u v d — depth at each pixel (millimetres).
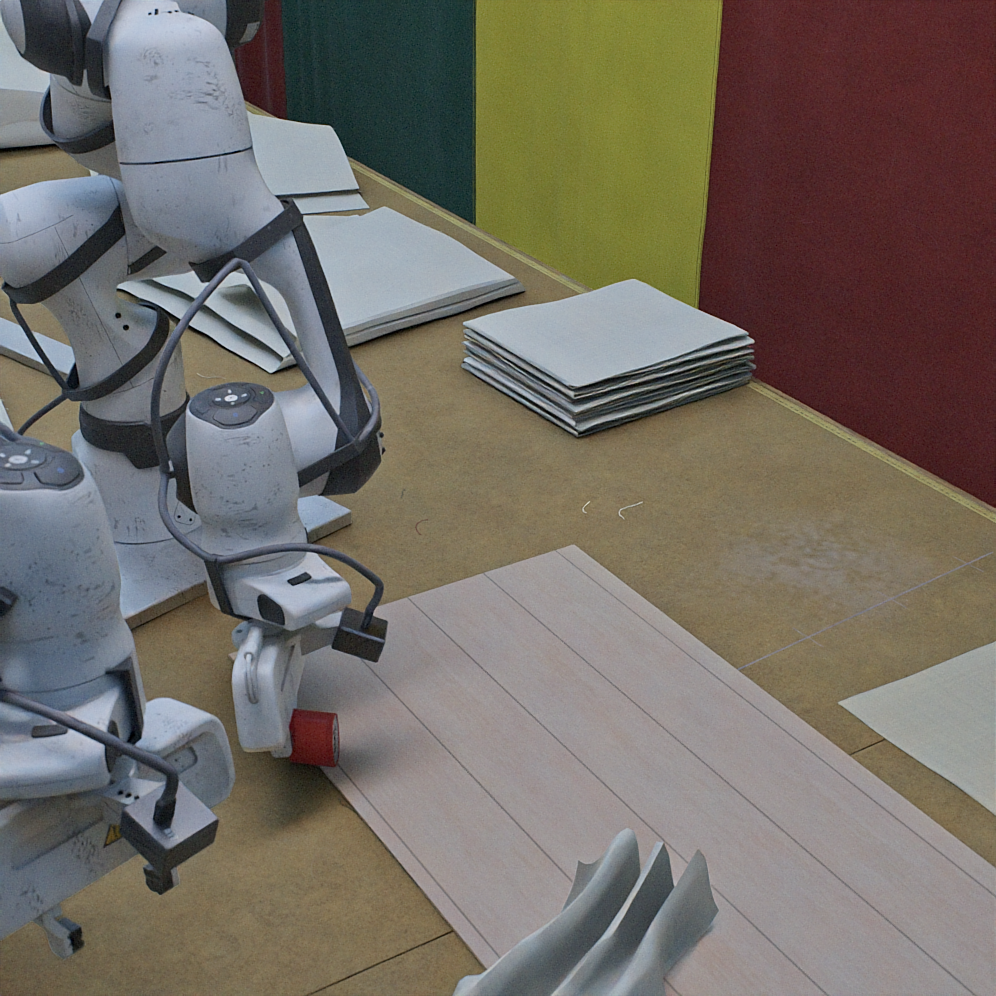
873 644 1554
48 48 1230
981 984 1151
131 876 1244
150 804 914
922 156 3079
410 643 1537
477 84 4445
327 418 1321
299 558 1275
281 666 1272
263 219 1257
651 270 3966
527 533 1740
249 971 1156
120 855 974
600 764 1373
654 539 1733
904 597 1633
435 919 1207
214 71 1212
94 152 1433
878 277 3271
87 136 1411
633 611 1595
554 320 2098
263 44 5695
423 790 1338
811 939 1189
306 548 1239
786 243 3492
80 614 885
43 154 3015
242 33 1306
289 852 1272
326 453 1321
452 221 2694
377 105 5019
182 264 1571
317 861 1263
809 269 3450
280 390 2068
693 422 2000
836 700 1469
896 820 1313
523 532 1742
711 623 1583
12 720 894
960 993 1143
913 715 1448
